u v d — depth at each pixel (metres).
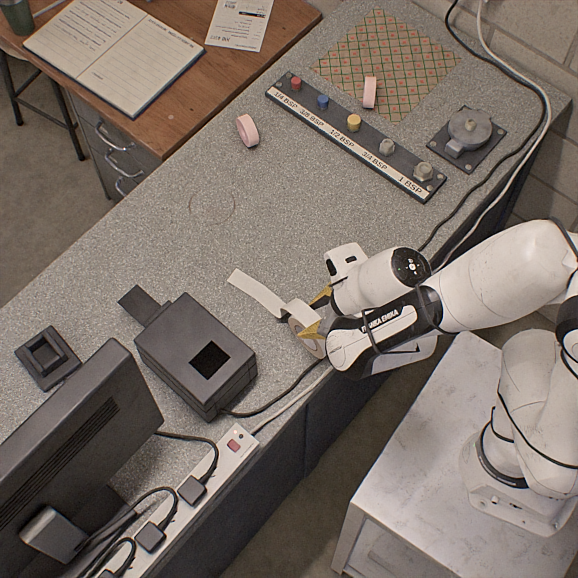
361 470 2.456
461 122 1.795
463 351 1.622
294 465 2.099
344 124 1.836
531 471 1.162
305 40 1.968
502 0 1.843
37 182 2.922
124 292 1.668
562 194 2.181
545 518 1.432
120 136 2.297
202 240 1.722
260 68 2.217
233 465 1.472
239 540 2.128
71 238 2.819
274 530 2.379
